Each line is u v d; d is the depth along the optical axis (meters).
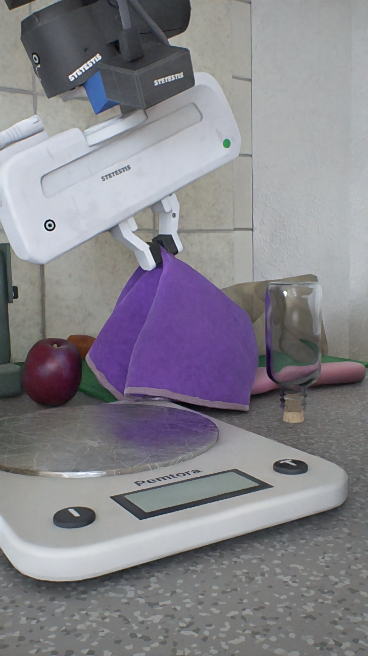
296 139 0.957
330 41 0.979
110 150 0.467
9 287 0.579
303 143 0.965
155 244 0.503
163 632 0.212
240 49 0.889
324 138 0.988
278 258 0.956
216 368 0.497
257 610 0.223
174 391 0.469
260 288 0.746
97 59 0.438
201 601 0.230
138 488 0.295
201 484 0.297
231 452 0.346
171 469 0.320
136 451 0.341
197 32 0.839
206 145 0.505
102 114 0.775
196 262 0.866
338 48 0.990
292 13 0.934
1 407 0.536
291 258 0.970
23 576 0.251
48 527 0.255
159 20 0.455
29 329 0.745
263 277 0.943
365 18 0.978
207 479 0.303
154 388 0.462
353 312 1.041
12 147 0.441
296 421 0.468
